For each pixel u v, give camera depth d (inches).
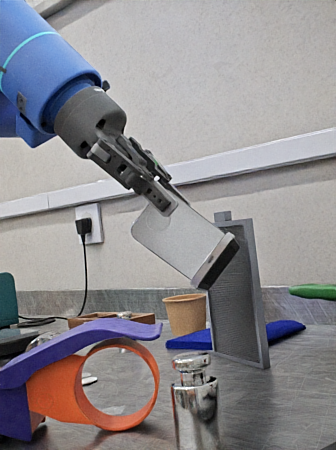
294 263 41.29
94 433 23.16
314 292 34.54
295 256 41.19
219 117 45.14
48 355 22.70
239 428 21.80
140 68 50.91
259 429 21.45
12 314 55.79
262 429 21.41
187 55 47.02
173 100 48.41
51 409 22.97
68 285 60.46
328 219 39.21
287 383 26.87
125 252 53.87
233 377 29.00
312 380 26.87
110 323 24.08
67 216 59.80
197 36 46.16
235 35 43.58
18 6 31.40
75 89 30.17
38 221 63.58
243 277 30.76
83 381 31.01
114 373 32.81
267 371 29.37
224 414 23.58
